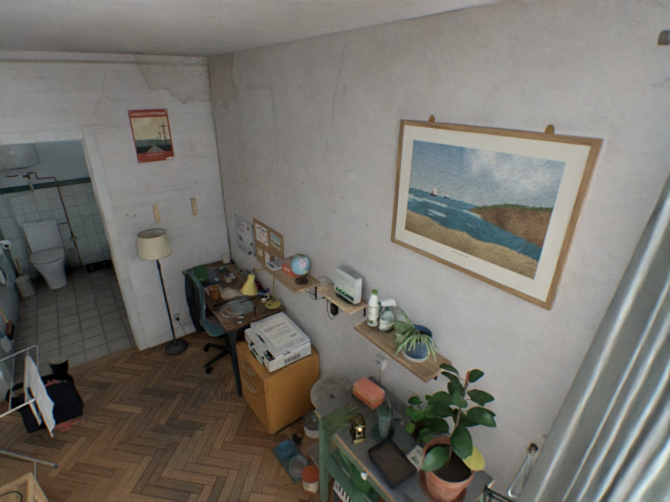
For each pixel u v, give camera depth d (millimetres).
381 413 1675
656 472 976
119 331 3732
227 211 3485
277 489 2261
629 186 931
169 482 2290
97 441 2550
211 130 3193
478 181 1269
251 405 2751
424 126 1389
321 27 1548
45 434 2590
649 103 856
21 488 1686
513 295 1282
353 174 1833
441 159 1371
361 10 1208
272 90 2266
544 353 1239
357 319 2128
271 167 2530
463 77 1231
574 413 1024
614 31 875
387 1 1080
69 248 4930
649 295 894
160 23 1432
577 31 937
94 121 2641
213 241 3566
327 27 1547
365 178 1767
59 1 1041
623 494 967
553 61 1001
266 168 2596
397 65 1443
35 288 4519
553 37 985
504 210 1217
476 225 1319
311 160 2107
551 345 1211
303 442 2574
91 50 2341
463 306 1476
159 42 2007
